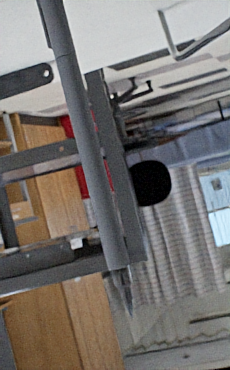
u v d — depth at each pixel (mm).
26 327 5305
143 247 2091
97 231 7166
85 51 446
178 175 7575
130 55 496
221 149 6260
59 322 5227
